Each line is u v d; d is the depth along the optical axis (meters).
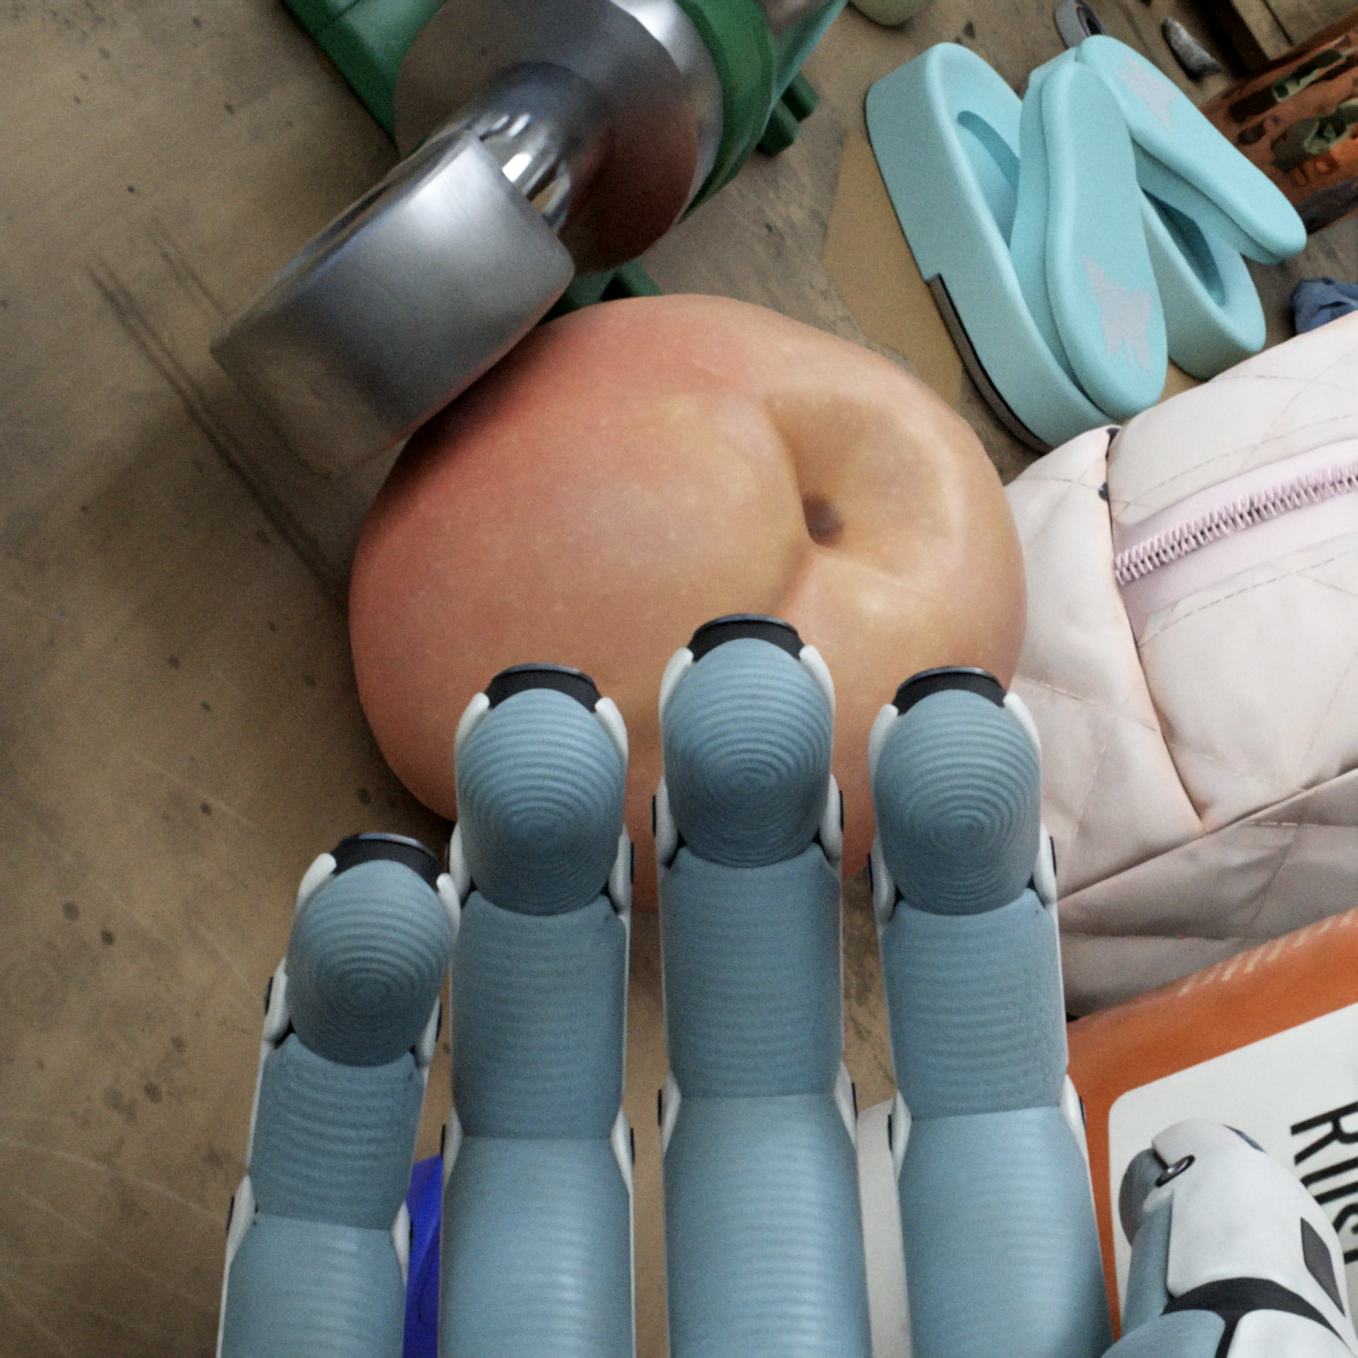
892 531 0.246
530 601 0.222
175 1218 0.203
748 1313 0.172
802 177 0.439
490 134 0.250
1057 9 0.656
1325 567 0.320
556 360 0.235
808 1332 0.172
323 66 0.301
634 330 0.238
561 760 0.154
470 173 0.223
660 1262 0.269
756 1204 0.178
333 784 0.250
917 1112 0.186
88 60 0.253
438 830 0.264
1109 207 0.486
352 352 0.217
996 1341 0.171
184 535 0.242
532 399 0.230
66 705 0.216
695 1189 0.180
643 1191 0.271
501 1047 0.172
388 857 0.147
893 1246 0.270
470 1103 0.175
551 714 0.155
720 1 0.285
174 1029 0.213
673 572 0.221
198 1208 0.206
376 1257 0.162
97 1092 0.201
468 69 0.273
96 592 0.225
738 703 0.162
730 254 0.397
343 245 0.213
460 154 0.222
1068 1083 0.192
